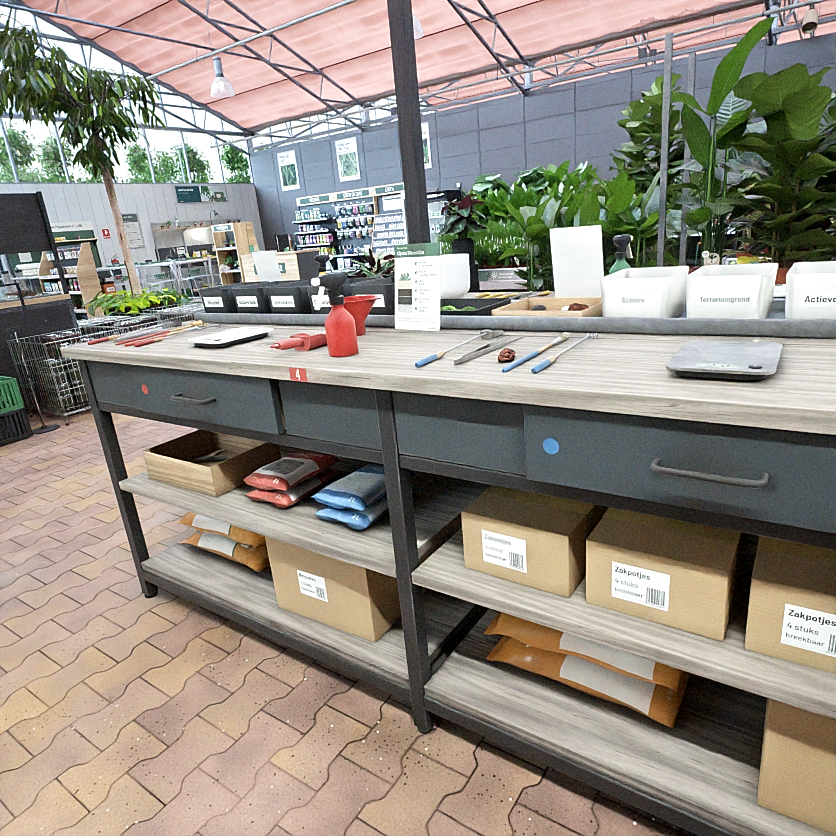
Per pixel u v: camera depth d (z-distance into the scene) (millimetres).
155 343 1739
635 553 1046
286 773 1369
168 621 1968
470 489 1665
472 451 1099
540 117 11065
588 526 1201
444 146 12329
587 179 8027
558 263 1646
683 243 3386
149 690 1668
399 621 1624
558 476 989
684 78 9610
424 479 1759
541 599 1162
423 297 1452
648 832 1167
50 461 3635
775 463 794
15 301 4573
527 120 11215
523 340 1301
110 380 1785
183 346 1641
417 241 3616
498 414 1041
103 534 2623
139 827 1274
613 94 10260
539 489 1041
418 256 1442
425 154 12624
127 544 2513
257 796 1320
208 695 1629
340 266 14291
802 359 956
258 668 1713
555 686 1351
